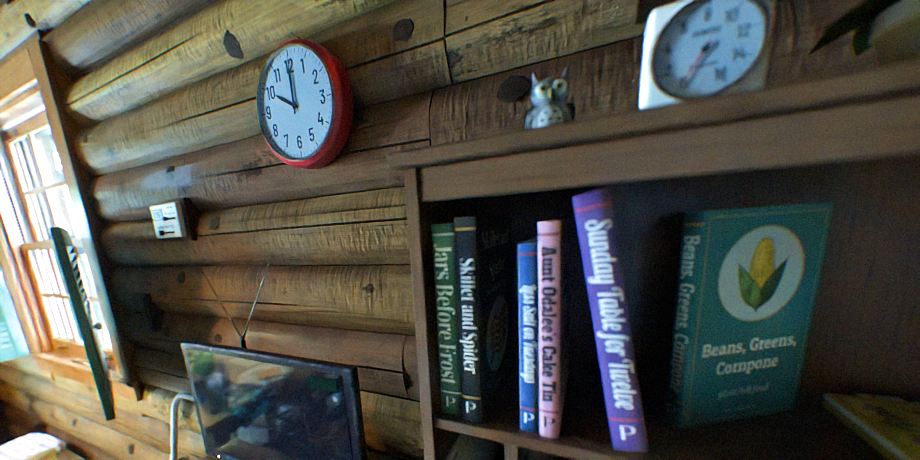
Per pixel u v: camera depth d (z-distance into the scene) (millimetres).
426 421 424
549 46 492
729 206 419
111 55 977
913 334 375
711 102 235
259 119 680
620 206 469
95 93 994
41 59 1043
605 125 264
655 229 458
